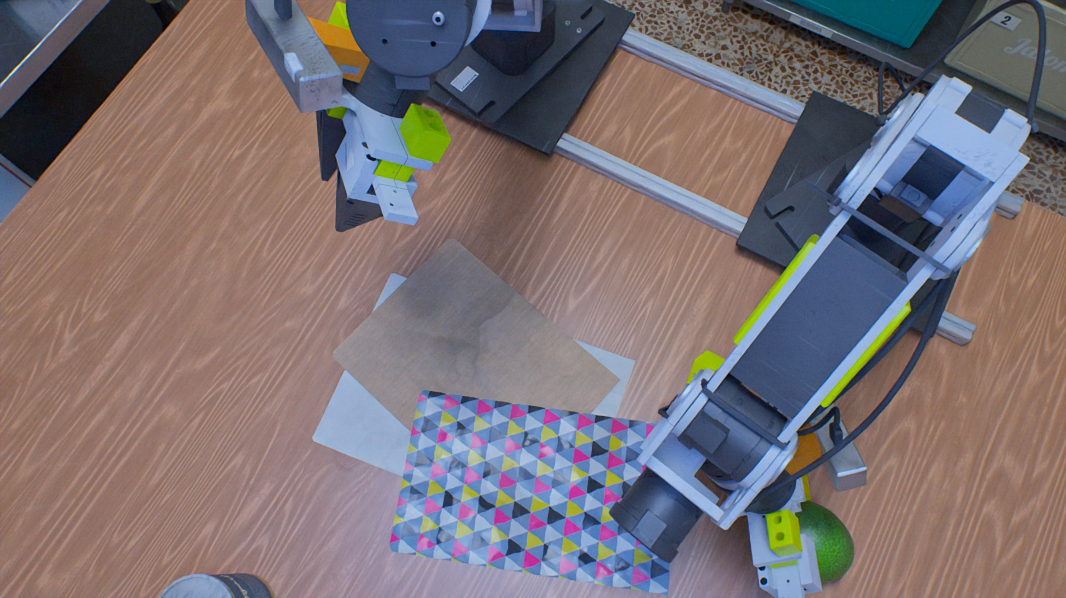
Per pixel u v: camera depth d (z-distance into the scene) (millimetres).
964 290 859
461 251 888
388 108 491
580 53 948
